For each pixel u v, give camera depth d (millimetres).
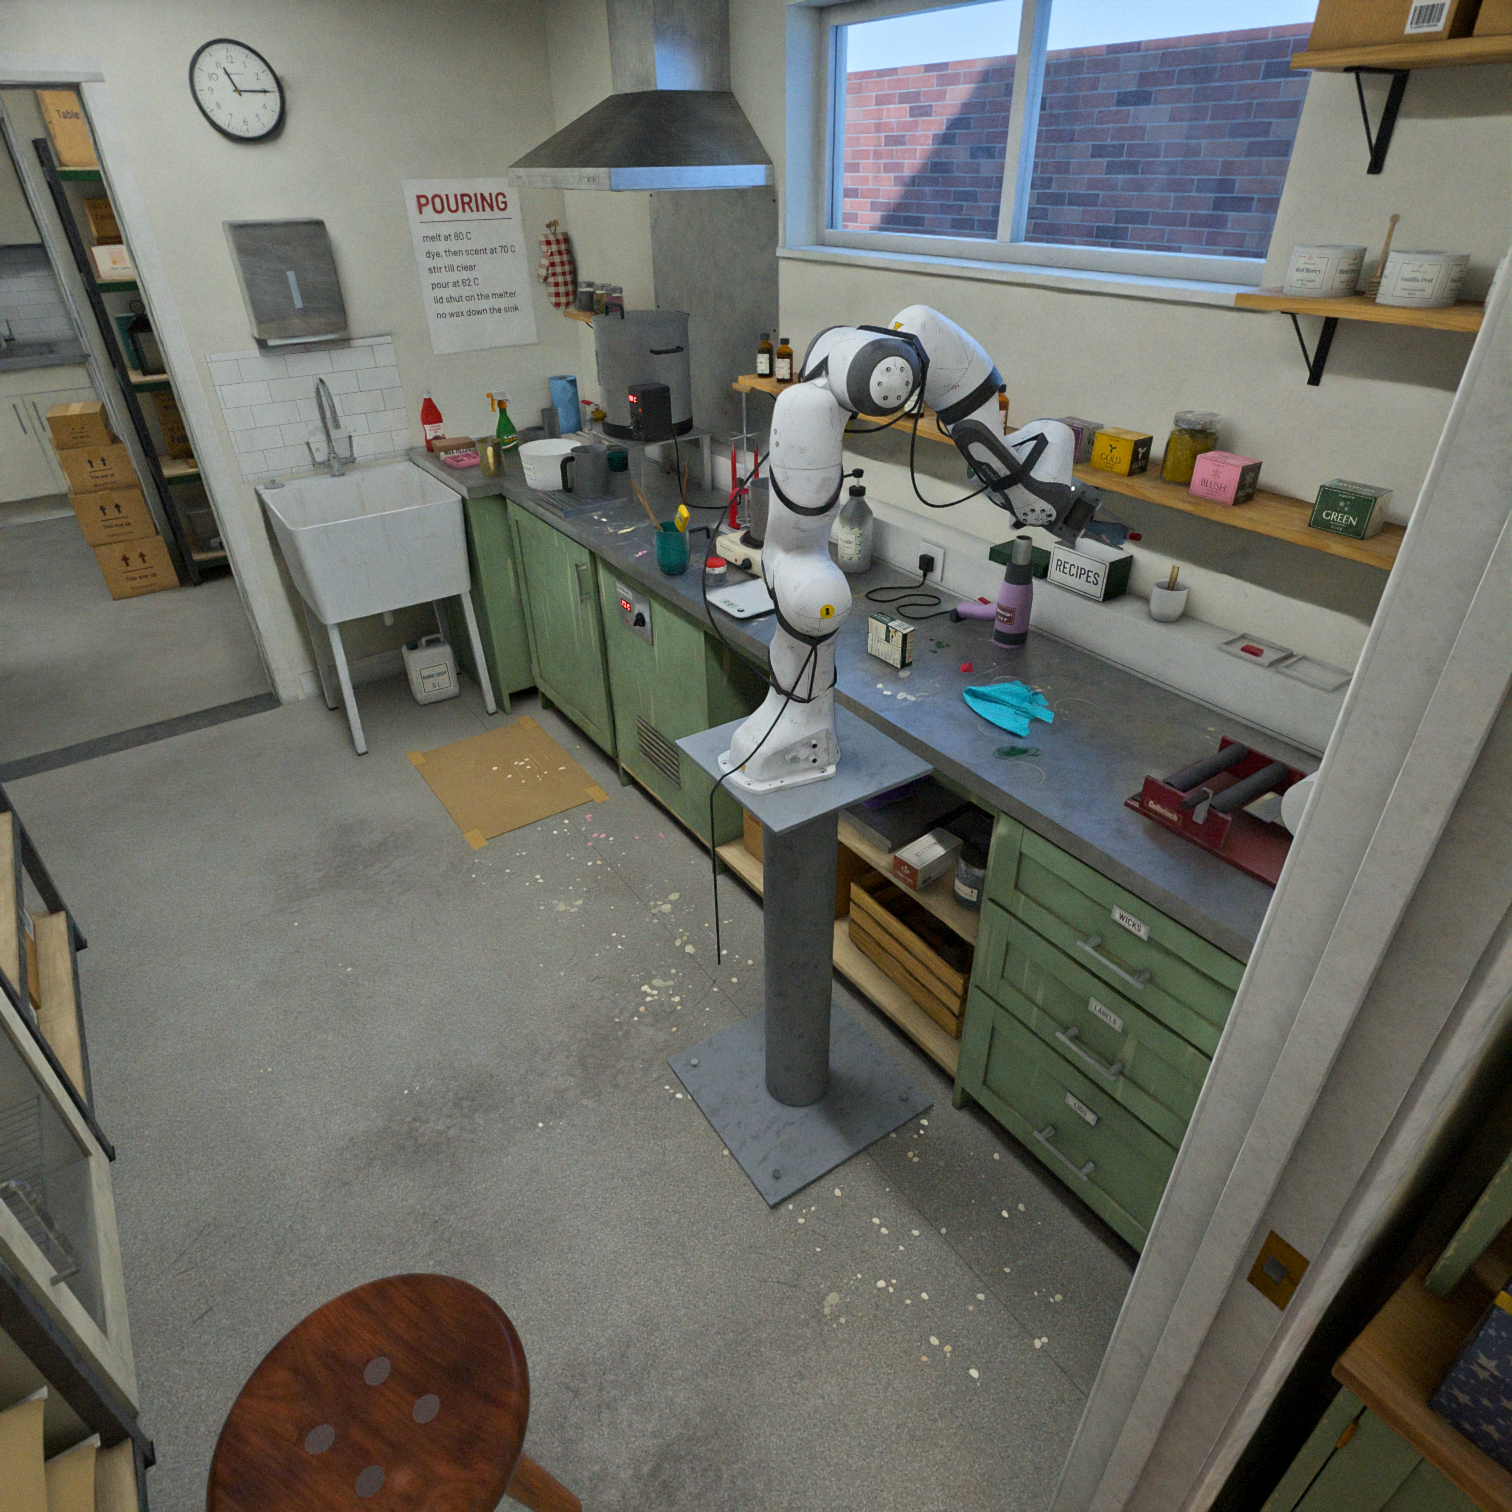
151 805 3196
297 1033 2352
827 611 1428
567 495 3020
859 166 6461
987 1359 1698
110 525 4559
